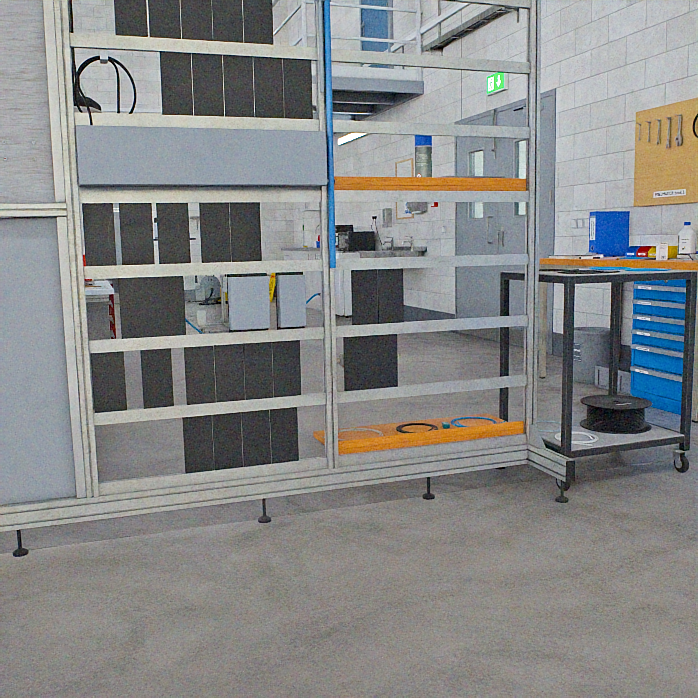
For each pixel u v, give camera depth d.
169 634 1.930
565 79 5.982
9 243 2.340
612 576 2.208
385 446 2.854
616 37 5.381
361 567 2.312
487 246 7.317
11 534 2.625
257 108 2.528
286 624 1.972
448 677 1.715
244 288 2.549
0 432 2.399
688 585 2.136
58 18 2.279
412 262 2.775
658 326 4.281
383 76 8.284
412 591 2.145
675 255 4.910
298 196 2.605
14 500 2.438
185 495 2.594
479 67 2.767
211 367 2.586
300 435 3.917
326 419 2.740
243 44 2.480
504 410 3.359
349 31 10.557
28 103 2.308
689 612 1.981
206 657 1.819
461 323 2.873
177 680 1.723
